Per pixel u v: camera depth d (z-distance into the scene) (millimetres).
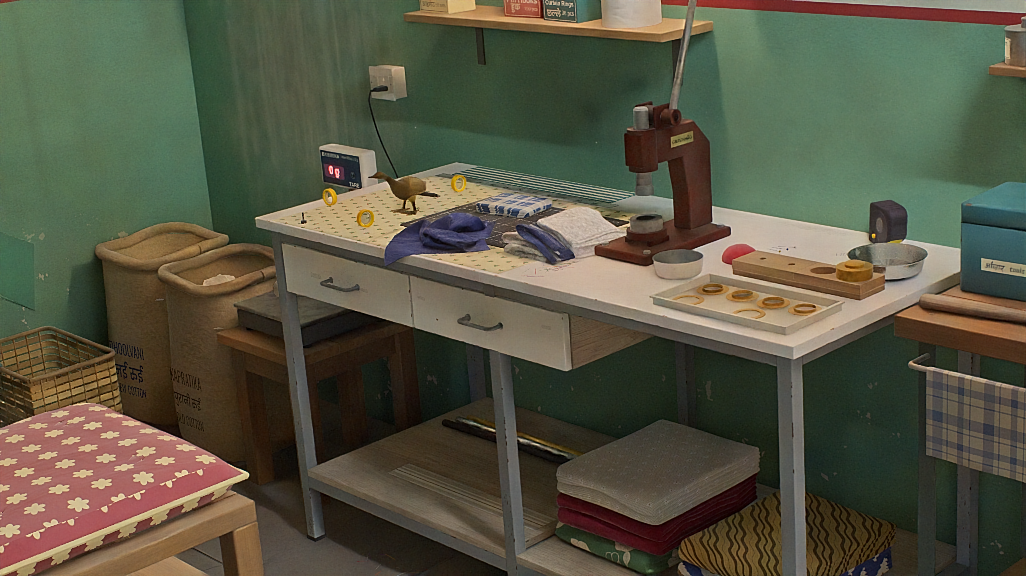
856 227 3431
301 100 4778
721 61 3582
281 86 4834
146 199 5136
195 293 4458
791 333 2848
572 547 3564
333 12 4556
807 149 3472
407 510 3809
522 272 3319
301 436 4064
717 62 3591
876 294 3018
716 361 3828
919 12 3186
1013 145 3111
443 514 3773
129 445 2188
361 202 3980
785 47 3445
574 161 4003
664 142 3339
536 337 3307
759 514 3404
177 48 5121
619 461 3535
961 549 3391
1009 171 3132
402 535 4142
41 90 4828
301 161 4858
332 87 4650
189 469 2120
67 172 4932
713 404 3871
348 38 4537
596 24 3651
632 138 3303
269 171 4997
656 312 3012
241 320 4404
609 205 3774
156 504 2071
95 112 4962
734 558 3227
